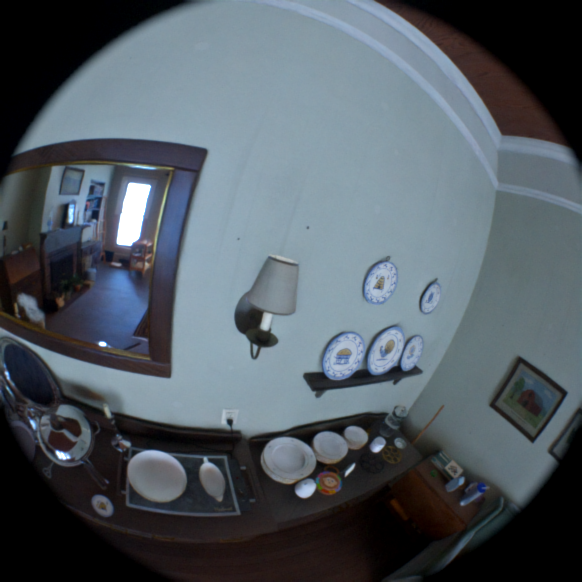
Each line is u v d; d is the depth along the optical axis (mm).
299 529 900
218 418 812
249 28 270
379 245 772
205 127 426
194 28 200
